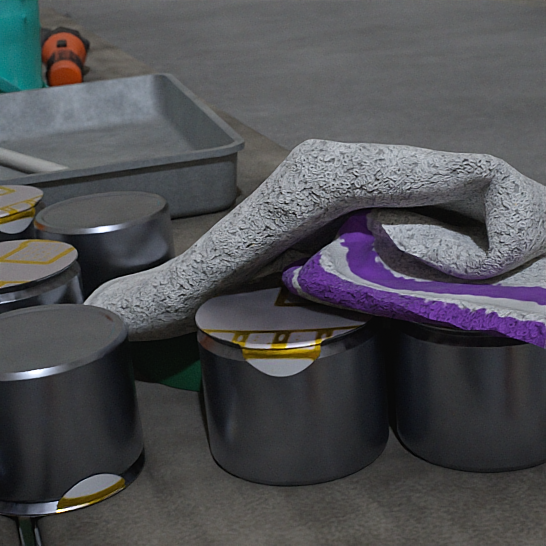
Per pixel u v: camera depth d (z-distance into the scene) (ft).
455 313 1.113
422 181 1.125
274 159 2.564
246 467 1.202
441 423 1.182
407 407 1.218
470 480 1.175
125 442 1.216
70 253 1.492
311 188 1.146
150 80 3.020
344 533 1.103
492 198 1.140
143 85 3.019
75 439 1.167
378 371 1.208
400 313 1.136
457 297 1.131
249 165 2.532
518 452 1.172
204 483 1.219
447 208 1.248
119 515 1.173
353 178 1.127
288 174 1.163
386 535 1.093
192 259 1.254
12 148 2.874
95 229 1.596
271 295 1.273
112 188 2.113
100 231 1.595
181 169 2.131
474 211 1.217
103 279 1.617
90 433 1.175
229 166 2.158
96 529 1.151
